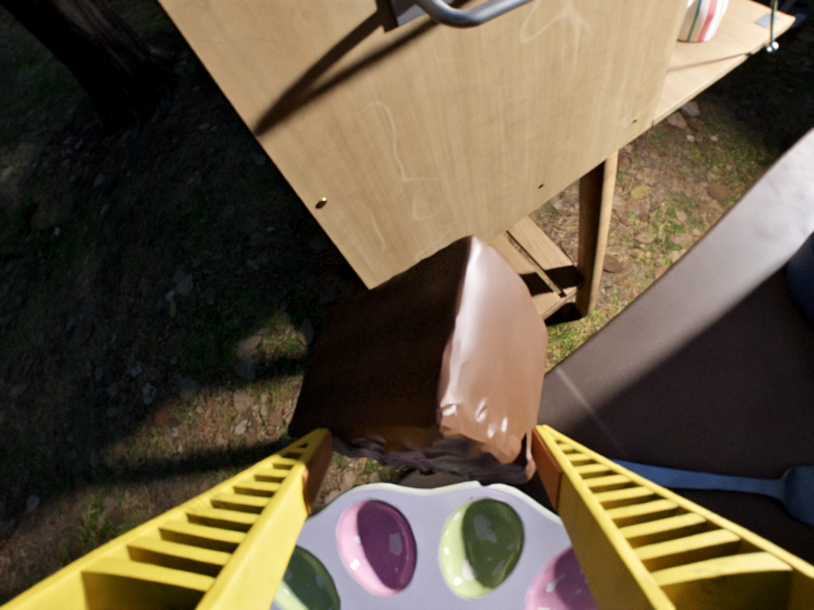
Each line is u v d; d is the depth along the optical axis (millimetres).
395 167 285
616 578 69
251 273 1354
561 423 236
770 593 59
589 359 246
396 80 227
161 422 1226
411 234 360
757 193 259
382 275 384
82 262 1575
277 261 1348
